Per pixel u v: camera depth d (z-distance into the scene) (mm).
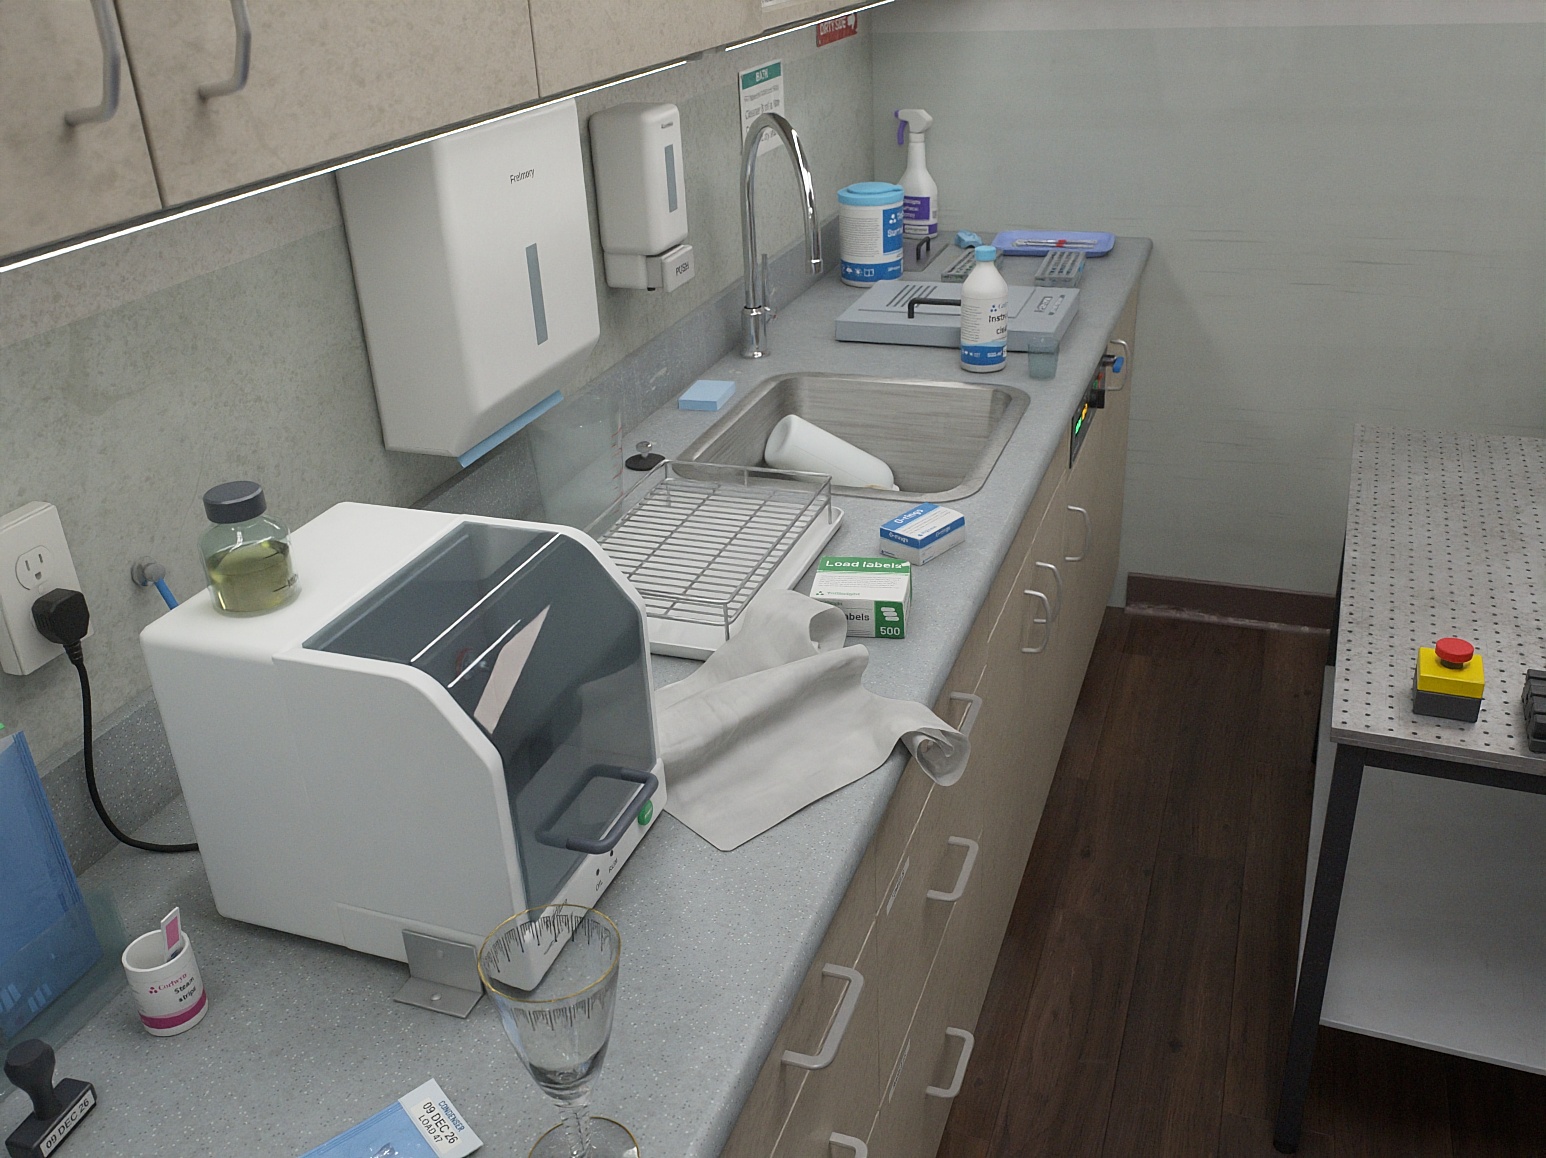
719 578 1466
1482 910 1980
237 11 706
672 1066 909
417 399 1427
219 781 979
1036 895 2401
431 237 1336
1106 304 2484
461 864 928
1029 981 2214
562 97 1243
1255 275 2892
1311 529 3085
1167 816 2584
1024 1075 2039
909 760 1368
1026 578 1950
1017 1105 1990
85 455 1106
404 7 893
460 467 1627
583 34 1117
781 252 2539
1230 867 2443
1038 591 2076
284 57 794
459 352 1383
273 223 1281
